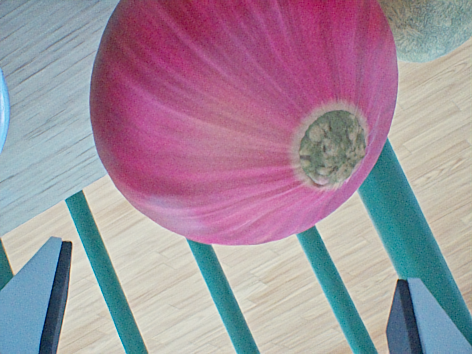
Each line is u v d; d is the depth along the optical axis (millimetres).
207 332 2679
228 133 285
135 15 294
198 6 286
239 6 285
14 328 210
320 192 297
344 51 291
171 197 296
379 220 815
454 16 325
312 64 287
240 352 826
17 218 432
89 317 2413
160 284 2399
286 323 2794
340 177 295
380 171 818
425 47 333
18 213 430
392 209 810
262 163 289
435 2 322
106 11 354
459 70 2103
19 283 222
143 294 2410
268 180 291
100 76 299
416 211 813
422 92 2123
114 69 294
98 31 360
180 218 302
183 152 288
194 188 293
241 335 828
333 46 290
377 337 3081
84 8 349
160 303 2472
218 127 284
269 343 2861
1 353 204
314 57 288
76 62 369
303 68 286
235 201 295
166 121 286
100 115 300
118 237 2181
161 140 288
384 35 306
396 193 813
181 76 283
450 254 2788
